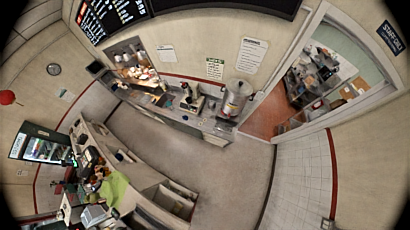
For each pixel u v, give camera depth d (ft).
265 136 6.116
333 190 1.096
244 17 1.070
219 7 0.955
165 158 5.520
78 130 3.056
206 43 1.874
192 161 5.447
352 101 1.027
